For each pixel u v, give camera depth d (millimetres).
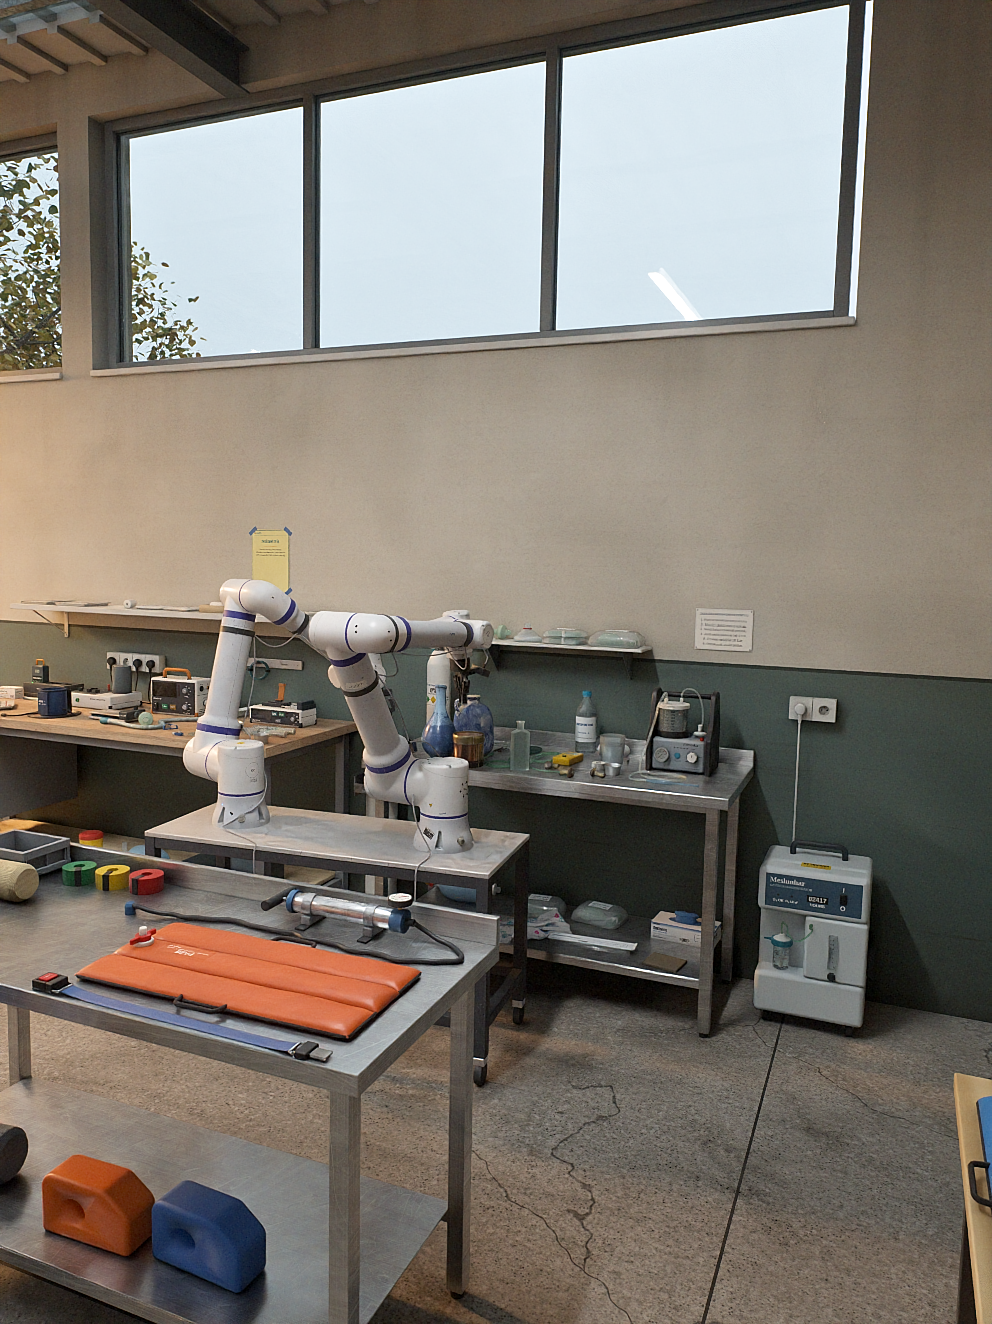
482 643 3339
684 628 3808
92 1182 1996
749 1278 2222
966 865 3486
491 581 4108
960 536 3406
